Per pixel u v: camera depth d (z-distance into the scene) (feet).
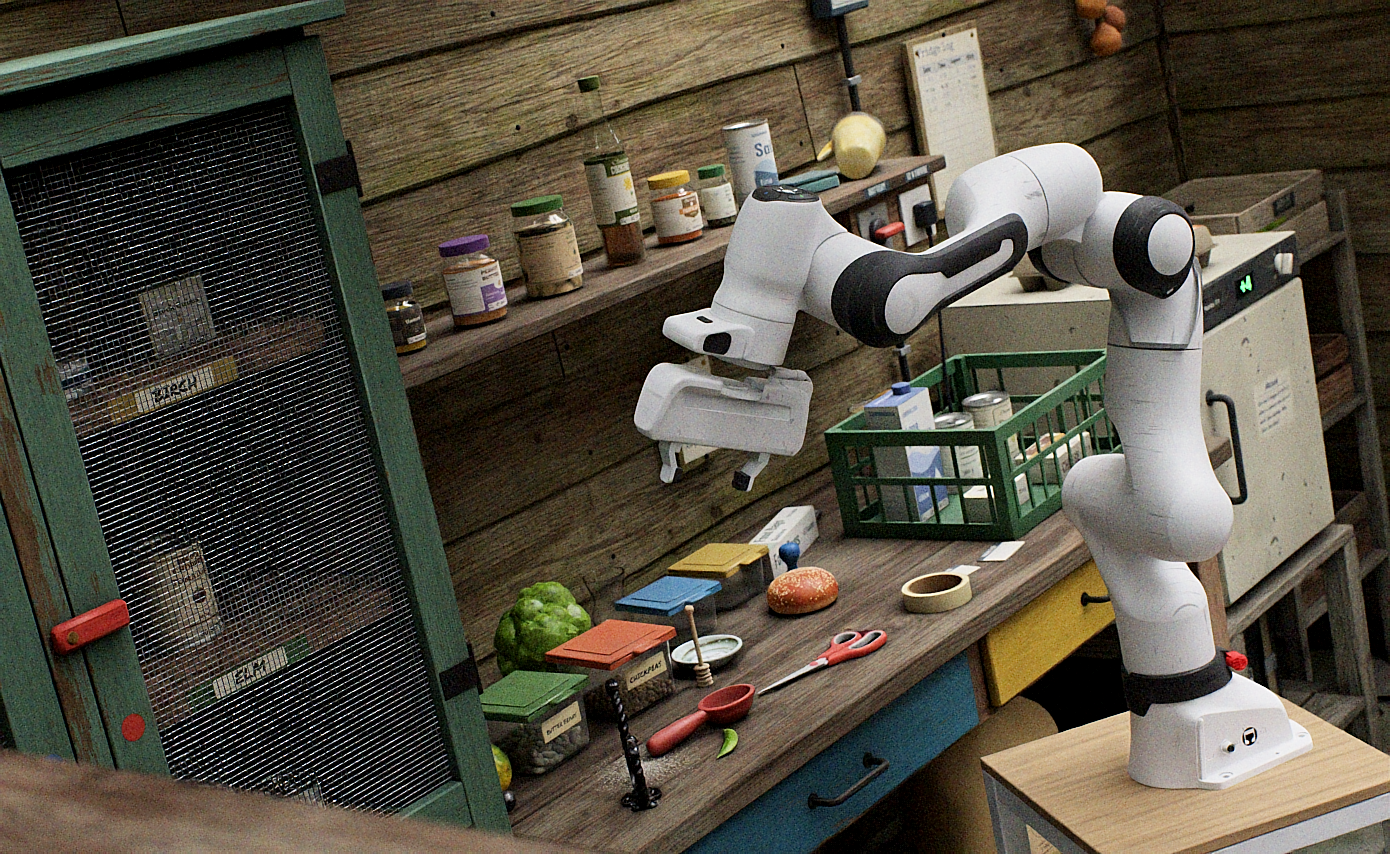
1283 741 8.779
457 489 10.166
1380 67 14.315
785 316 7.425
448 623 7.787
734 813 8.352
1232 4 14.815
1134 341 8.381
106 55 6.628
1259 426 12.422
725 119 11.655
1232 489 12.175
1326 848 12.895
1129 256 8.017
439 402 10.071
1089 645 12.699
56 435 6.574
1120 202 8.135
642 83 11.133
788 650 9.656
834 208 11.042
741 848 8.513
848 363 12.493
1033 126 13.970
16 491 6.472
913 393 10.973
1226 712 8.636
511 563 10.440
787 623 10.006
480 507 10.268
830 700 8.978
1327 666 15.468
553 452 10.646
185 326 6.997
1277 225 14.370
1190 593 8.591
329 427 7.913
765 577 10.604
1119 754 9.084
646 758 8.778
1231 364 12.167
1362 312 14.920
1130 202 8.110
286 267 7.307
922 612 9.763
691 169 11.427
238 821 2.203
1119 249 8.040
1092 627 10.530
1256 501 12.397
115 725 6.732
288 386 7.987
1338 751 8.692
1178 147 15.418
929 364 13.084
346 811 2.170
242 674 7.305
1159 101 15.194
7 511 6.454
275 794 7.272
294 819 2.177
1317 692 13.620
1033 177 7.906
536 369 10.547
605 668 9.112
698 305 11.456
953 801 11.091
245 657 7.174
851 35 12.476
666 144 11.292
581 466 10.785
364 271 7.492
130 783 2.375
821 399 12.289
